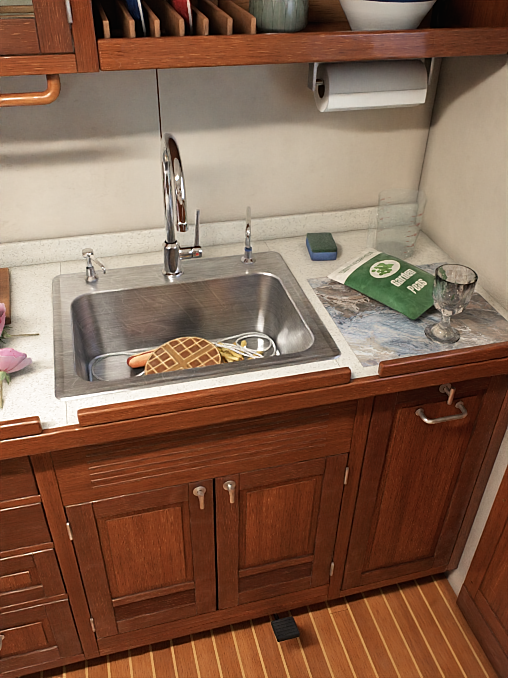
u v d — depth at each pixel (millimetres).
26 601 1375
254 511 1408
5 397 1142
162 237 1578
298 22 1228
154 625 1563
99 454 1180
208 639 1709
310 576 1622
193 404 1116
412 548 1678
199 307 1526
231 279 1509
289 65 1432
